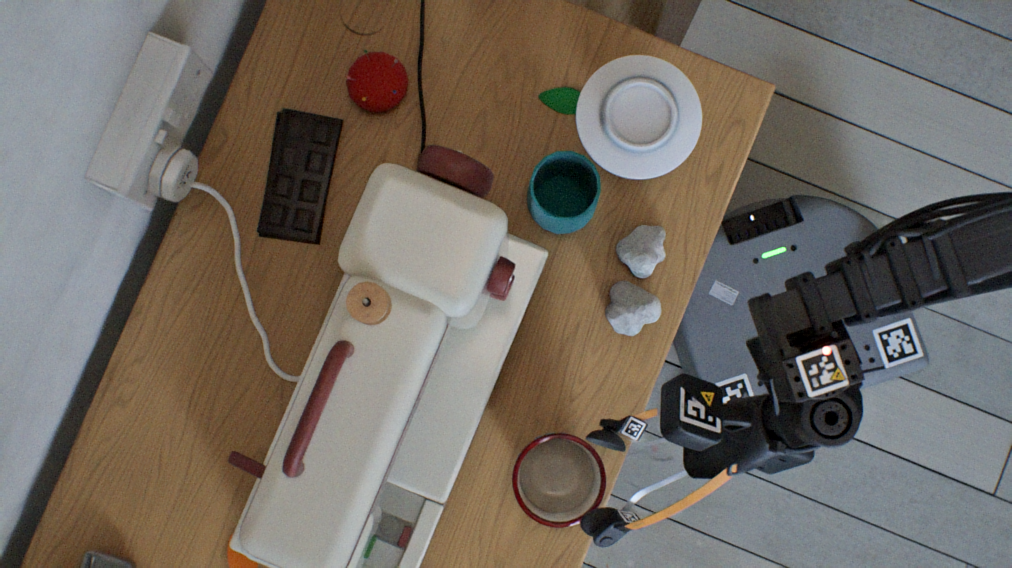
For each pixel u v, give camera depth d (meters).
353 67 1.249
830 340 0.941
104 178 1.080
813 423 0.904
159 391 1.259
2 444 1.145
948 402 2.006
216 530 1.249
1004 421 2.003
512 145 1.276
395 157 1.275
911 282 0.885
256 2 1.340
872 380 1.852
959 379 2.008
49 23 0.909
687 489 1.996
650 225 1.270
